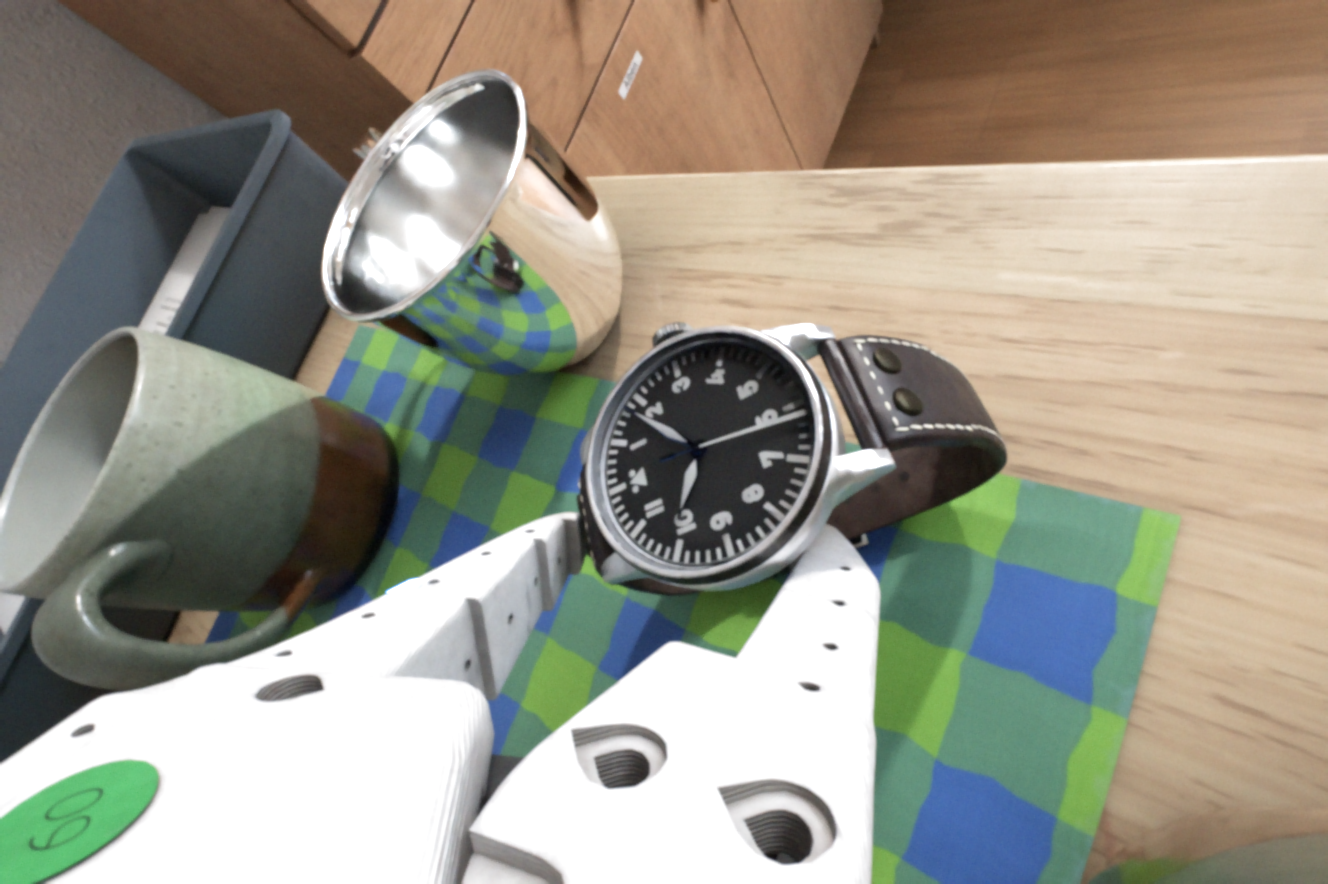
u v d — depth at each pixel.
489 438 0.204
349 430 0.206
